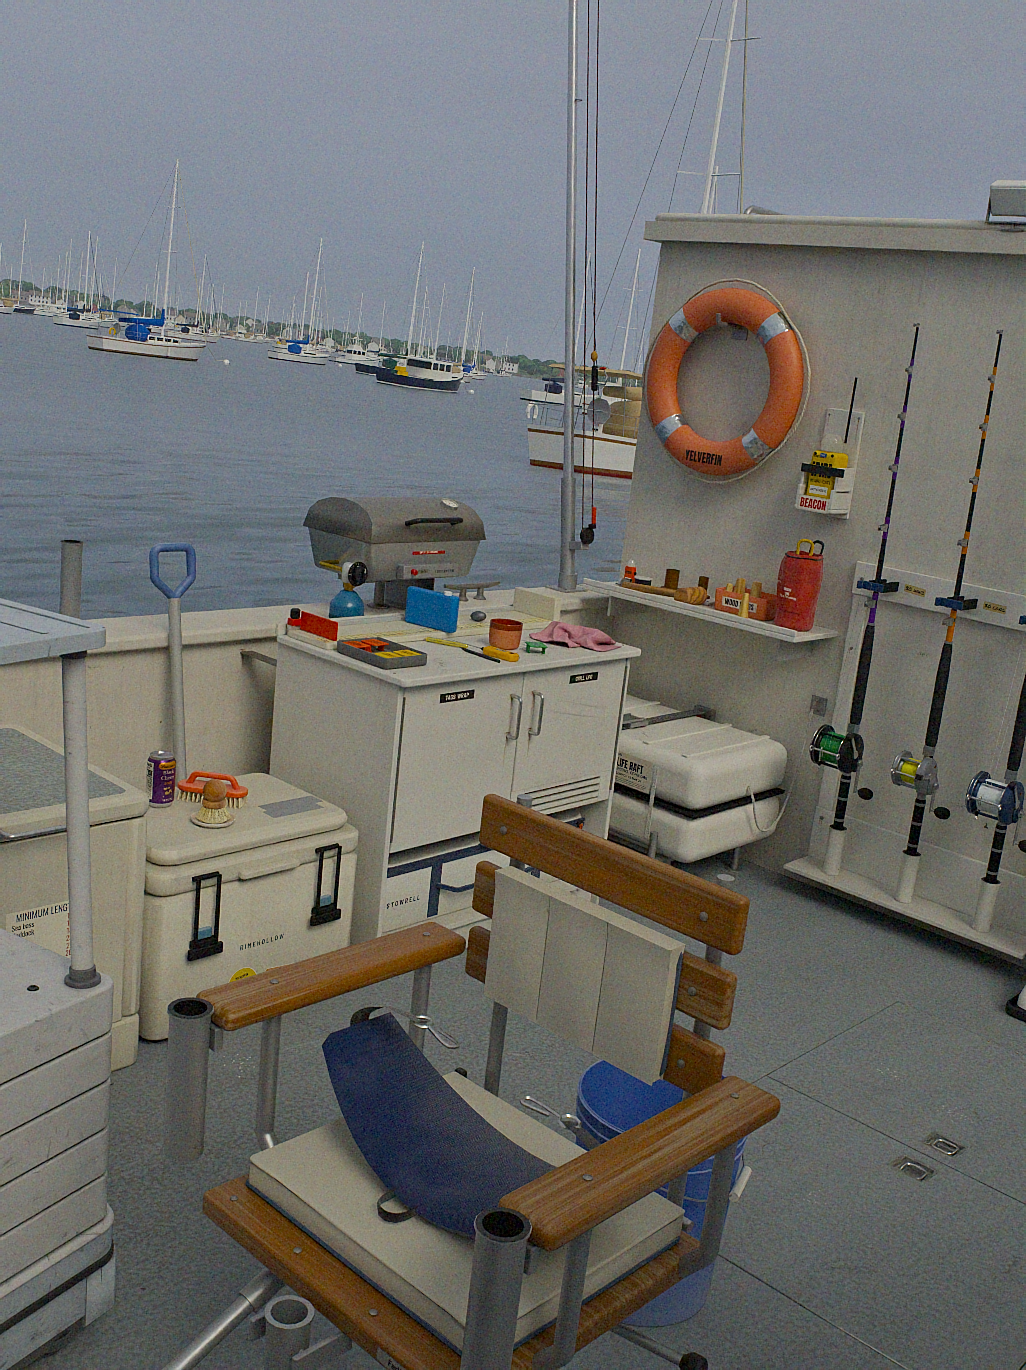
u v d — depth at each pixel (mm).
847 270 4136
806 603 4164
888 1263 2533
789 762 4455
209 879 2991
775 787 4372
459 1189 1657
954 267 3903
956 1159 2912
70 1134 1964
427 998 1977
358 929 3446
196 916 2961
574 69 4589
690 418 4588
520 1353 1493
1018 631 3883
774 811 4378
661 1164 1455
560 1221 1338
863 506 4180
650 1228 1667
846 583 4247
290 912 3191
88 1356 2083
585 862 1776
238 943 3096
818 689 4353
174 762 3158
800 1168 2818
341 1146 1767
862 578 4183
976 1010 3649
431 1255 1572
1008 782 3825
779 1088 3133
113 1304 2135
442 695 3363
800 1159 2851
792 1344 2288
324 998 1783
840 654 4286
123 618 3621
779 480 4375
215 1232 2413
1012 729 3924
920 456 4035
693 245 4510
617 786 4250
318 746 3483
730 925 1627
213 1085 2884
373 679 3309
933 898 4128
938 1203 2742
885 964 3885
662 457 4684
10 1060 1830
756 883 4407
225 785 3102
